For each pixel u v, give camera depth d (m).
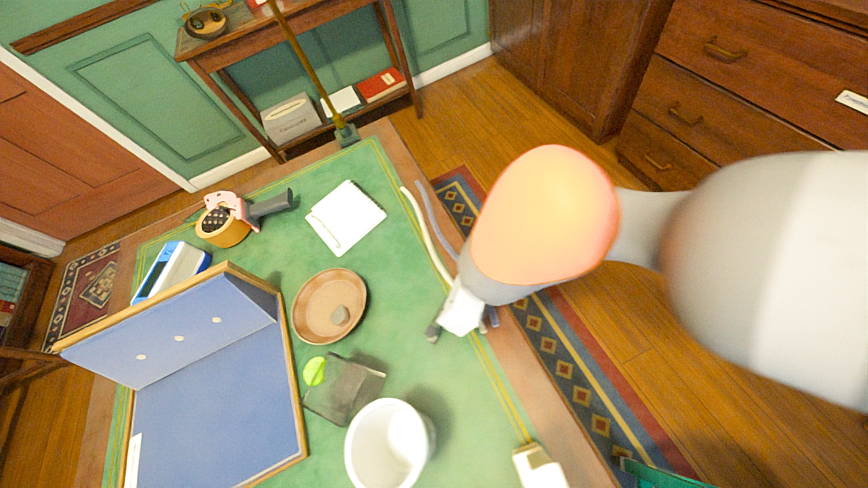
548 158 0.258
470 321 0.389
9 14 1.223
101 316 1.669
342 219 0.672
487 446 0.425
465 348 0.496
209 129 1.840
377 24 1.790
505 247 0.292
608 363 1.101
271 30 1.348
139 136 1.718
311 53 1.762
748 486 0.881
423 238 0.620
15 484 1.294
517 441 0.421
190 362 0.561
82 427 1.367
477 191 1.611
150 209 2.074
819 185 0.143
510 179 0.280
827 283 0.130
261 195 0.782
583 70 1.406
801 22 0.716
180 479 0.471
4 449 1.385
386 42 1.820
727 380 1.012
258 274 0.655
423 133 1.931
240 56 1.371
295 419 0.483
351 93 1.886
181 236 0.762
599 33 1.235
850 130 0.724
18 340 1.643
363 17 1.734
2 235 1.793
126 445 0.512
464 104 1.999
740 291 0.154
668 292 0.211
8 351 1.263
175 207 2.033
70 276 1.880
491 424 0.437
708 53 0.918
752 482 0.883
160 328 0.506
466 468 0.417
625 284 1.230
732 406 0.977
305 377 0.517
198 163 1.962
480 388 0.463
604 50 1.251
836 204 0.135
